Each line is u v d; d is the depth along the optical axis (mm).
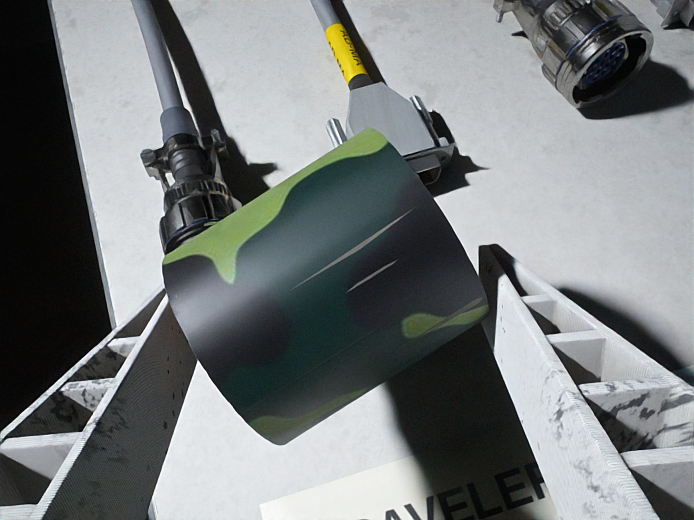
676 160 205
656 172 203
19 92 1402
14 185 1272
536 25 211
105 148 216
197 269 101
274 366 97
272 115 220
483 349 174
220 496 157
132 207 203
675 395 71
